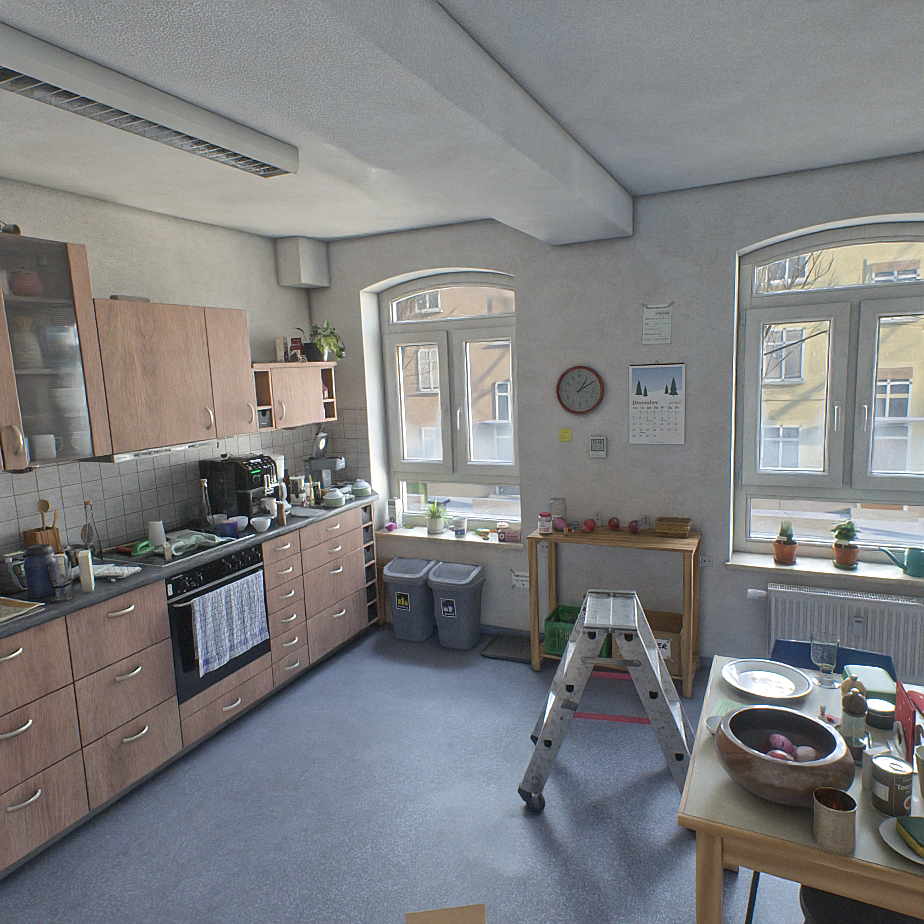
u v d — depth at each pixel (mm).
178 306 3244
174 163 2720
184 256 3689
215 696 3209
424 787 2855
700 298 3546
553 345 3932
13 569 2659
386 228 4139
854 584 3437
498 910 2211
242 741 3274
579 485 3993
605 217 3132
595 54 1904
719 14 1720
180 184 3019
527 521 4177
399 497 4849
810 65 2059
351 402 4622
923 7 1753
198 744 3253
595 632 2598
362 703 3584
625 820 2606
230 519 3476
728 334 3513
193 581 3067
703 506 3700
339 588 4083
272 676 3566
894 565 3527
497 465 4437
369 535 4381
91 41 1726
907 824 1426
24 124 2265
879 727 1851
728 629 3744
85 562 2632
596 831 2553
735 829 1487
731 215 3424
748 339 3664
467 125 1843
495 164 2215
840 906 1638
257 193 3215
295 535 3699
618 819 2613
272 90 1566
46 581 2601
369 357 4578
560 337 3906
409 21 1479
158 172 2832
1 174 2799
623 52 1901
